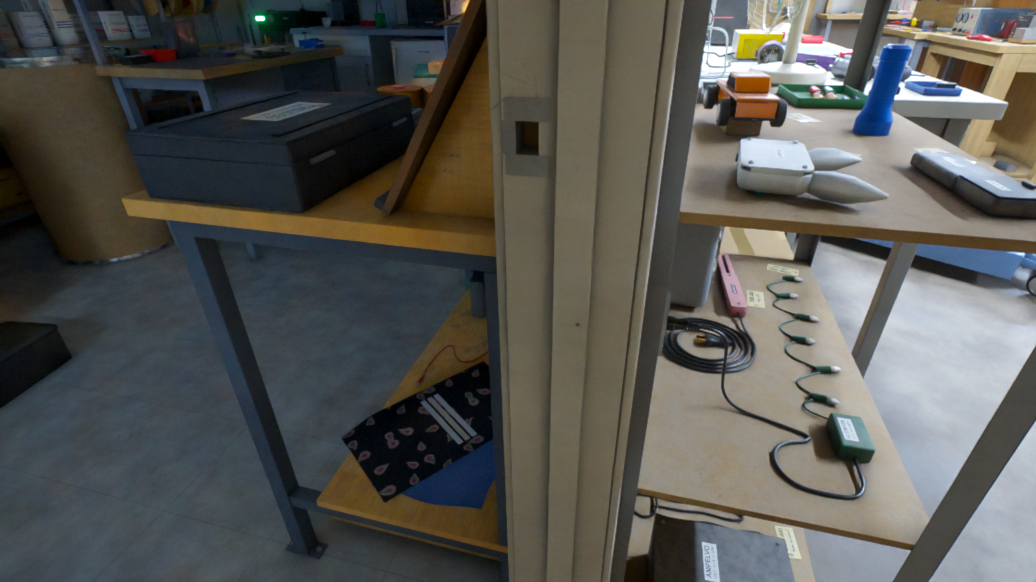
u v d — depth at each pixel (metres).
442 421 1.218
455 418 1.226
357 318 2.017
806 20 5.653
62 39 2.901
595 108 0.389
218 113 0.772
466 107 0.580
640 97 0.388
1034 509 1.249
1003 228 0.453
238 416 1.550
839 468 0.720
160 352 1.834
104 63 2.131
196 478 1.351
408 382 1.345
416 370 1.388
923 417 1.522
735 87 0.724
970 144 2.845
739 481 0.702
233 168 0.656
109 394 1.642
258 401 0.941
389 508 1.014
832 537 1.189
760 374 0.899
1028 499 1.273
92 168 2.277
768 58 1.515
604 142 0.411
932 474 1.341
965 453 1.402
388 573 1.124
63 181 2.252
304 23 4.020
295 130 0.665
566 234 0.447
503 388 0.577
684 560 0.890
